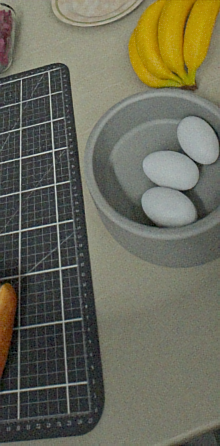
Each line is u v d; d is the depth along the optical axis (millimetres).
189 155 461
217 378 358
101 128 493
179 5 567
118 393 373
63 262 464
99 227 481
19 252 489
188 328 388
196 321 390
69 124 594
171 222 407
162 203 416
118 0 747
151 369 376
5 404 392
